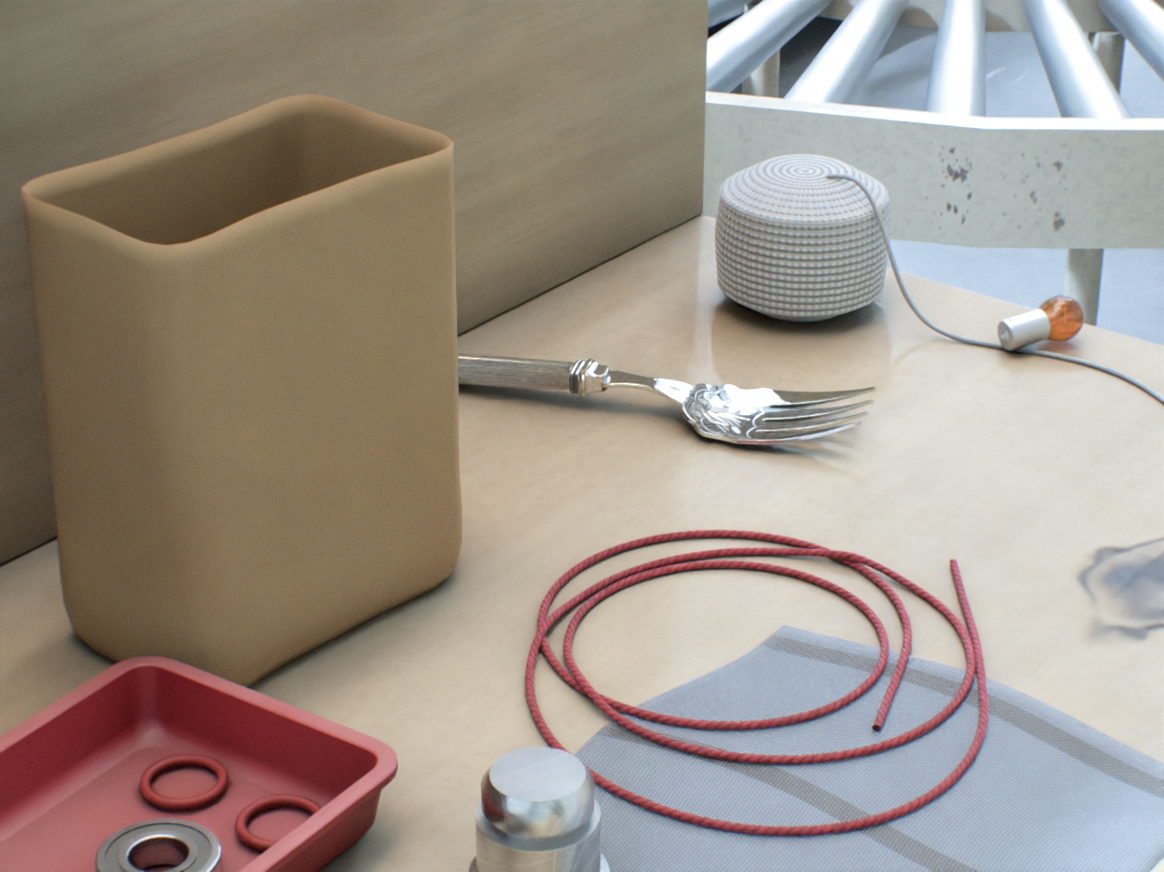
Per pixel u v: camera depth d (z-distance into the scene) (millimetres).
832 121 1897
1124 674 984
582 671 983
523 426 1174
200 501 917
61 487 963
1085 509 1105
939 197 1901
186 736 928
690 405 1173
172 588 935
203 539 924
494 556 1064
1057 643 1004
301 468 956
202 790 904
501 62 1229
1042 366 1237
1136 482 1128
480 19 1207
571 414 1186
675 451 1152
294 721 898
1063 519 1097
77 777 908
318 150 1023
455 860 873
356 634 1006
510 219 1270
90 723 914
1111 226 1903
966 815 898
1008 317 1290
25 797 890
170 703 931
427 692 969
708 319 1285
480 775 919
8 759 882
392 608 1025
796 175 1267
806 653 995
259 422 930
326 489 970
